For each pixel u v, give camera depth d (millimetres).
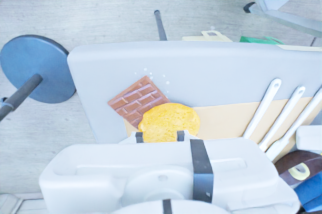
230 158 138
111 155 145
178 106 246
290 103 282
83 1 739
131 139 193
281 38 980
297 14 887
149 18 839
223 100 267
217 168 130
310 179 587
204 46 218
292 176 476
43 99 1002
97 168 130
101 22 818
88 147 156
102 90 229
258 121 300
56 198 97
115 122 271
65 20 781
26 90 747
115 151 151
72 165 127
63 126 1248
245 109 287
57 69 881
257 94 268
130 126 280
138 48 207
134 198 110
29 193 1956
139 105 244
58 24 787
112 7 779
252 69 235
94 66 205
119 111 247
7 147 1337
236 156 140
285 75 249
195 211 63
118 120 269
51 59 841
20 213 1927
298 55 230
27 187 1846
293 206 101
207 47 217
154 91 233
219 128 311
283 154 425
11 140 1286
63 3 730
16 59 808
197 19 868
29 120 1169
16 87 924
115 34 870
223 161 138
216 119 293
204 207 66
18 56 800
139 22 846
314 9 876
